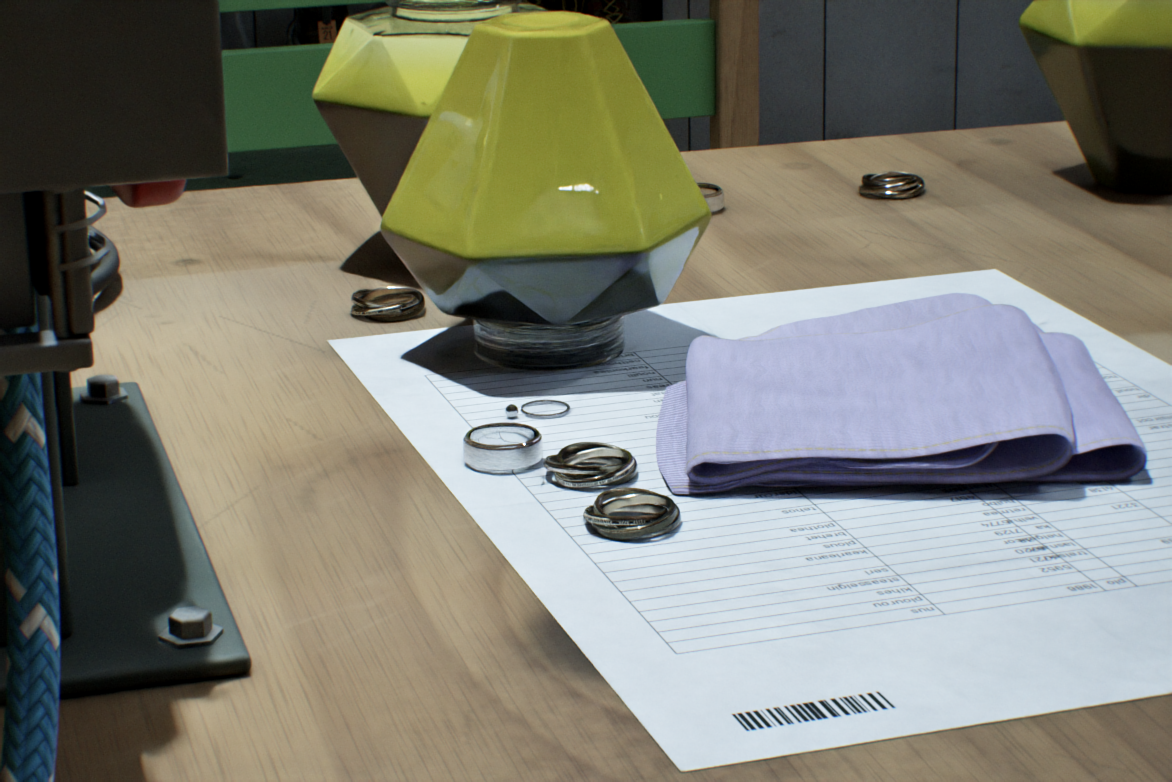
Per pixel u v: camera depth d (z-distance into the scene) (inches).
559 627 25.25
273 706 23.67
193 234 39.61
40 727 19.81
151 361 33.58
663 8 182.28
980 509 28.03
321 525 27.95
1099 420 29.15
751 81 110.27
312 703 23.71
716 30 109.66
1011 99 191.26
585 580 26.33
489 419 31.13
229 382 32.70
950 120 190.44
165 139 18.22
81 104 18.00
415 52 35.72
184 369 33.23
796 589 26.02
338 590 26.23
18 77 17.83
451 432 30.71
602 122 31.72
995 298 35.58
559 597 25.93
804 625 25.16
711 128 111.57
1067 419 28.42
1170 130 40.04
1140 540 27.10
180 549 26.78
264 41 175.53
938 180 42.03
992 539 27.20
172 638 24.49
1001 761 22.37
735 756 22.52
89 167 18.13
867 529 27.53
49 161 18.05
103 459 29.42
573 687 23.94
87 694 23.98
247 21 174.85
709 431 28.86
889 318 32.18
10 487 19.91
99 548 26.84
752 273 37.02
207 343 34.28
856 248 38.20
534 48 31.75
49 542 20.05
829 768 22.30
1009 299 35.53
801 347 31.20
